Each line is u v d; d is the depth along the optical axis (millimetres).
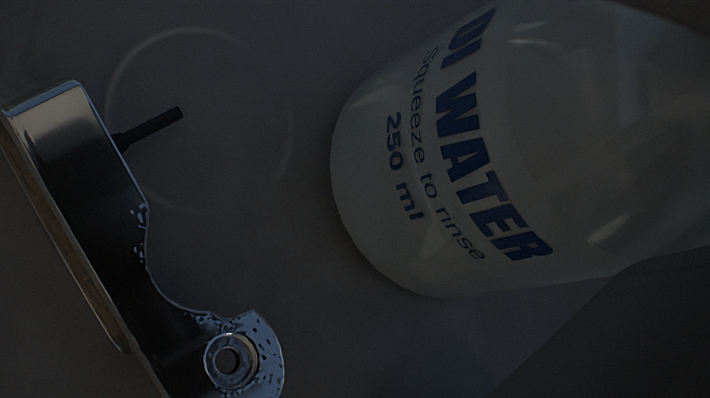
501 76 155
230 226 207
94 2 202
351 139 206
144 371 193
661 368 99
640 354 105
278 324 208
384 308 220
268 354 187
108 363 190
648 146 134
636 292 123
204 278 202
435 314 226
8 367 180
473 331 230
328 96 224
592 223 149
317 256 215
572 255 162
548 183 150
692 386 94
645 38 133
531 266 175
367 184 199
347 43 229
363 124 202
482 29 166
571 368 110
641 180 138
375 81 209
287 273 211
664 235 145
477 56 164
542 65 145
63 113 176
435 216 182
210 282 203
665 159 134
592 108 139
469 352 228
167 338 178
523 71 149
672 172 134
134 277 177
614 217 145
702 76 129
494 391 115
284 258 211
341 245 218
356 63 229
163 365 176
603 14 138
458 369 226
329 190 219
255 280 207
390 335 220
